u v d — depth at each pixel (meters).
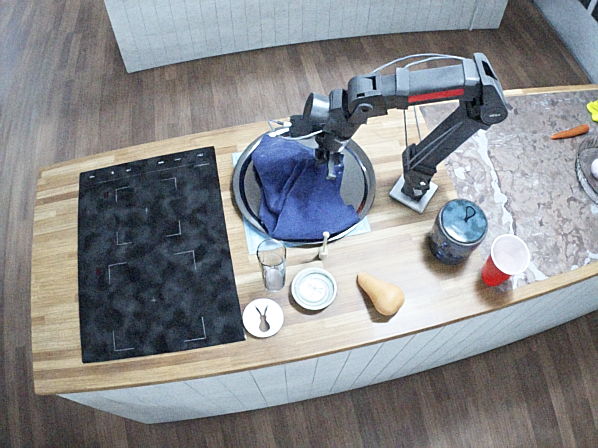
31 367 1.800
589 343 1.870
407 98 0.850
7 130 2.463
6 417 1.671
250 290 1.055
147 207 1.151
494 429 1.706
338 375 1.404
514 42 2.865
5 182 2.279
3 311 1.922
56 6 3.073
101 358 0.962
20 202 2.217
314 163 1.107
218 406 1.531
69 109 2.527
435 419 1.741
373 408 1.771
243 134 1.267
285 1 2.475
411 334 1.034
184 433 1.708
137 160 1.221
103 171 1.204
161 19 2.384
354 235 1.124
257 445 1.695
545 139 1.281
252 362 0.975
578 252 1.100
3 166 2.332
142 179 1.192
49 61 2.749
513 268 1.022
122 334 0.992
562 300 1.330
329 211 1.113
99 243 1.101
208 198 1.165
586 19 2.605
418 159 1.031
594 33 2.570
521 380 1.806
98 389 0.945
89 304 1.023
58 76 2.671
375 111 0.887
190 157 1.225
